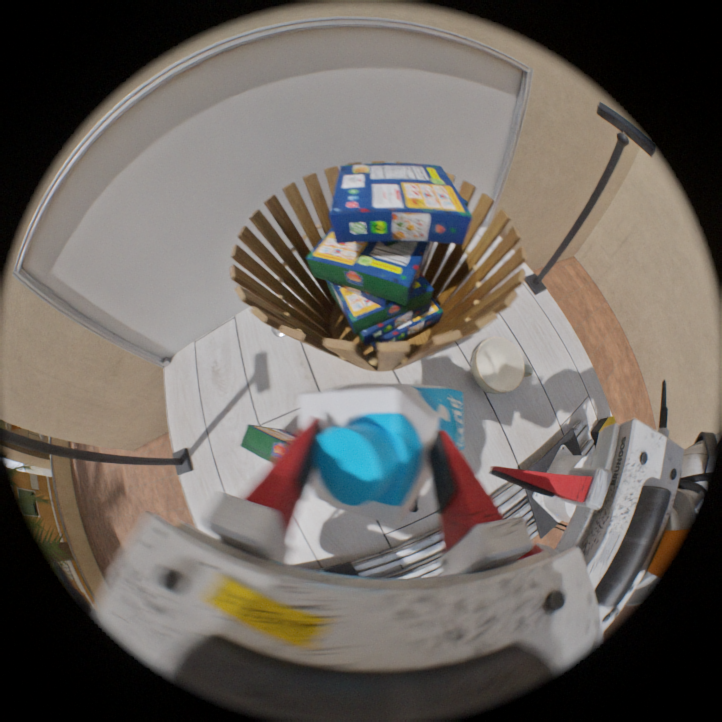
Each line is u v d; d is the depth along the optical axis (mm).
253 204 299
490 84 117
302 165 269
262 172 250
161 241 250
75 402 465
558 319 438
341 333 452
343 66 104
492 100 159
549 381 393
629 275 878
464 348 440
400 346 156
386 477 68
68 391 393
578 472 63
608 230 895
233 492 385
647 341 861
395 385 104
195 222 265
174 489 1164
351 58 90
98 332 261
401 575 285
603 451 58
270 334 495
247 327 510
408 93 167
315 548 338
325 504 369
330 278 267
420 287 301
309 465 74
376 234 187
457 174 369
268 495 52
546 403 379
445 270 364
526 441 362
